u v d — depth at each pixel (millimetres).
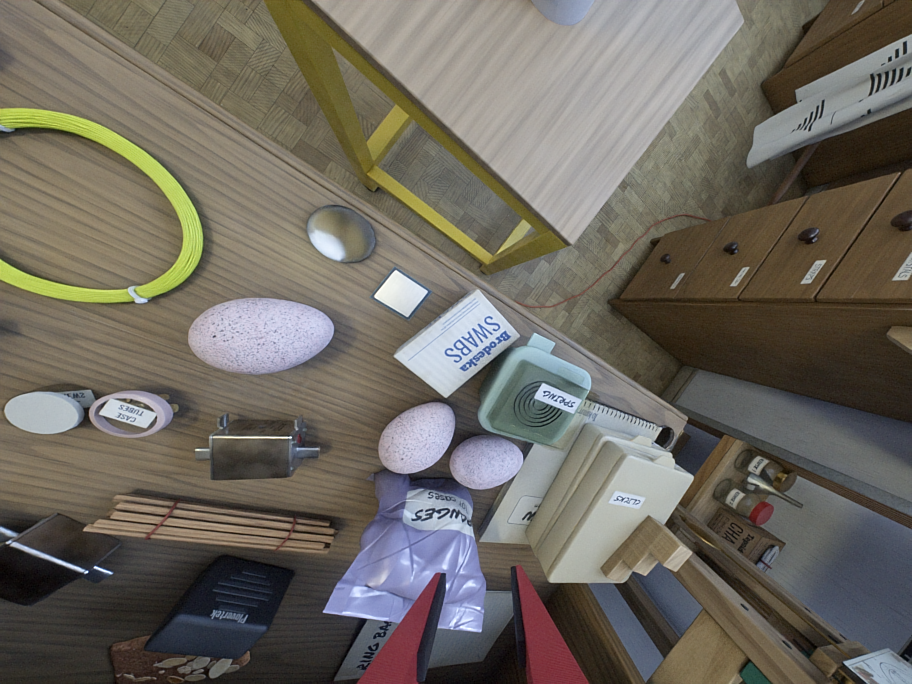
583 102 336
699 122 1033
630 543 303
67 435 185
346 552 285
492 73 295
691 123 1022
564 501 310
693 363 1253
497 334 235
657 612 550
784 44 1071
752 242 683
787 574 751
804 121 770
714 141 1079
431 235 819
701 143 1061
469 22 275
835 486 580
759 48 1037
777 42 1057
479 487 257
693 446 1131
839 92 691
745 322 694
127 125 158
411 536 209
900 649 569
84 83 148
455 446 296
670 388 1356
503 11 283
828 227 554
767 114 1135
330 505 265
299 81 631
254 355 167
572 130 340
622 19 325
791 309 555
